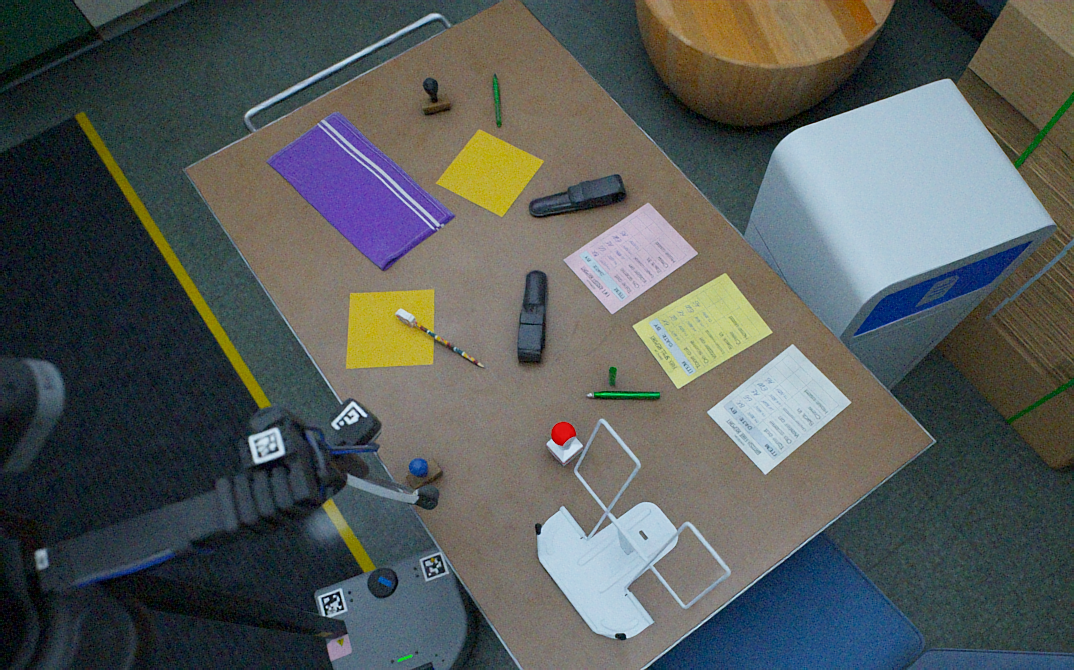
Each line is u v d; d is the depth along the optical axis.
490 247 1.270
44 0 2.151
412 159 1.331
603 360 1.199
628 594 1.066
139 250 2.131
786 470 1.138
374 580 1.645
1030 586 1.815
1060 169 1.432
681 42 1.943
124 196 2.193
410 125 1.356
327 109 1.368
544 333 1.206
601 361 1.199
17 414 0.563
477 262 1.260
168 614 1.793
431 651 1.609
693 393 1.180
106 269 2.111
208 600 1.039
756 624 1.336
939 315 1.424
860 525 1.866
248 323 2.055
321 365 1.197
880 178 1.215
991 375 1.904
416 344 1.208
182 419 1.960
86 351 2.026
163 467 1.916
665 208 1.296
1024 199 1.201
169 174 2.221
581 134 1.349
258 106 1.383
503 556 1.094
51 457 1.925
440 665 1.601
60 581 0.657
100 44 2.388
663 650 1.050
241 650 1.765
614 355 1.202
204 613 1.049
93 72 2.350
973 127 1.249
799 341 1.210
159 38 2.396
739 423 1.162
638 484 1.131
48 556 0.667
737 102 2.047
